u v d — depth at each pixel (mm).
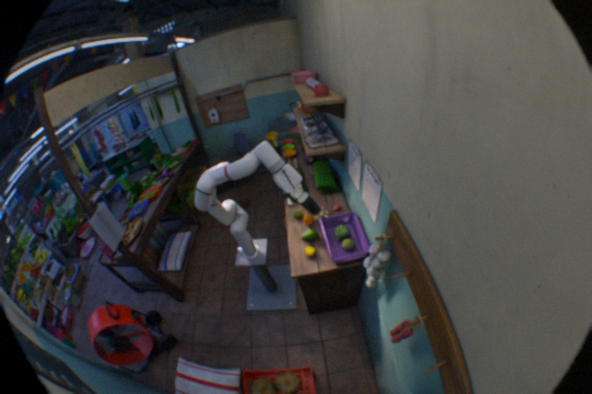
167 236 2265
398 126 539
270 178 3156
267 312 1575
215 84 2347
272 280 1632
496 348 165
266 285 1612
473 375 195
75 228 2133
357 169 1033
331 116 1405
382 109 613
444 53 253
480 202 270
